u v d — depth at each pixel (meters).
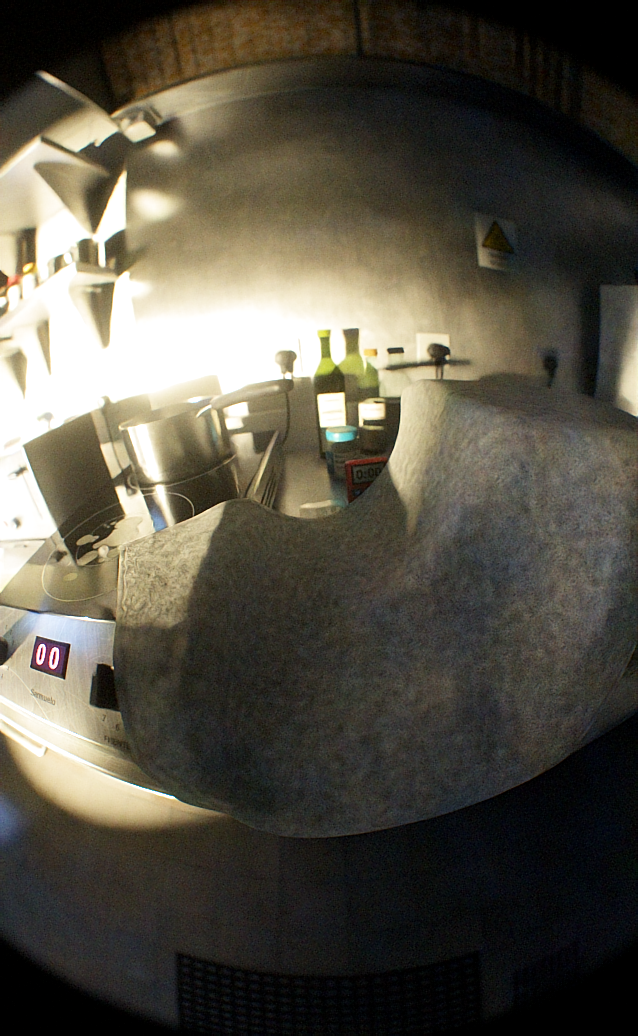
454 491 0.230
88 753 0.155
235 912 0.336
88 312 0.458
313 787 0.149
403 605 0.221
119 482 0.441
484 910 0.258
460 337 0.577
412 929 0.264
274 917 0.335
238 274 0.501
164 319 0.541
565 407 0.237
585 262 0.401
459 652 0.196
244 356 0.606
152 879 0.380
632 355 0.386
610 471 0.135
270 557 0.327
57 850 0.323
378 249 0.475
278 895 0.408
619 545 0.131
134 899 0.284
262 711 0.187
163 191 0.350
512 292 0.499
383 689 0.197
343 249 0.477
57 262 0.329
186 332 0.565
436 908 0.315
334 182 0.379
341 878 0.461
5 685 0.147
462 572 0.207
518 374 0.612
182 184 0.348
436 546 0.218
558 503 0.166
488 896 0.299
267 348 0.594
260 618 0.259
